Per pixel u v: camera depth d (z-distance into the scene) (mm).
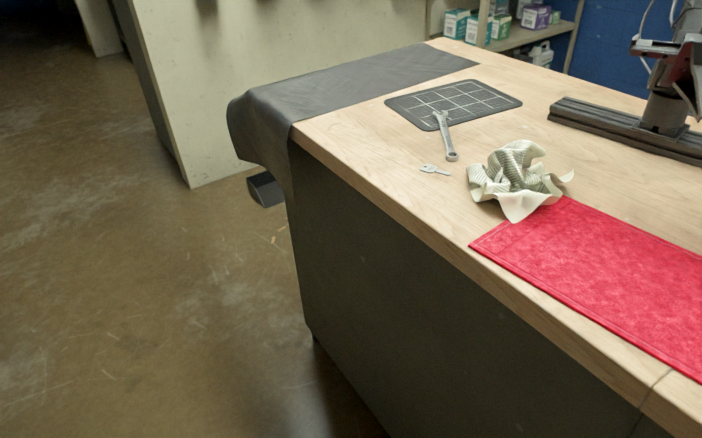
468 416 830
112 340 1688
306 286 1397
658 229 600
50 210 2397
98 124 3242
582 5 2877
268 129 993
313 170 1008
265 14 2264
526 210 616
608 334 471
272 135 982
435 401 924
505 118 882
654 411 430
